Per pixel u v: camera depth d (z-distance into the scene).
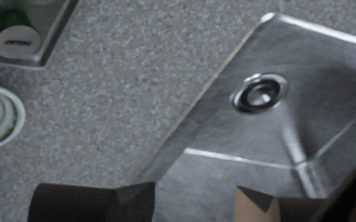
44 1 0.613
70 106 0.768
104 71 0.742
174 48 0.743
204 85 0.797
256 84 1.103
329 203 0.088
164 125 0.832
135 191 0.239
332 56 0.812
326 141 1.269
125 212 0.215
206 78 0.790
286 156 1.272
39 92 0.741
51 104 0.759
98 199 0.192
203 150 1.196
